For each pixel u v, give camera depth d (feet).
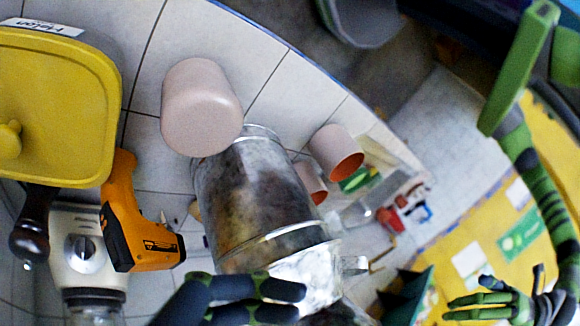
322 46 3.849
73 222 0.695
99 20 0.382
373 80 5.181
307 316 0.524
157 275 1.466
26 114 0.266
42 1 0.221
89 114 0.385
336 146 1.080
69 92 0.316
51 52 0.232
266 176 0.774
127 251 0.527
